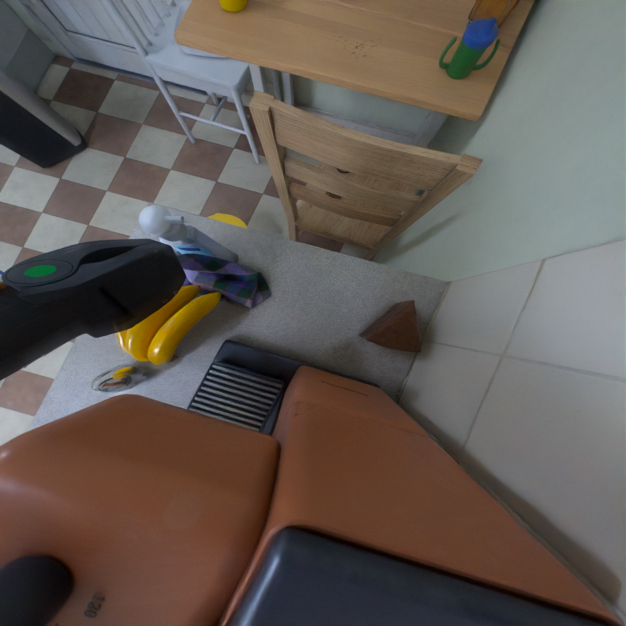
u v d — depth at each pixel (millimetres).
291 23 581
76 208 1308
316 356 381
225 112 1341
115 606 81
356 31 581
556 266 218
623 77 252
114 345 381
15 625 67
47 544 82
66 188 1314
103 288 178
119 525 82
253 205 1314
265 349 381
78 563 82
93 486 86
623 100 239
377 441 164
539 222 272
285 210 756
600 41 314
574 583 91
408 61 578
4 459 87
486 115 609
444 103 573
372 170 406
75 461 91
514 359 217
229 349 359
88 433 105
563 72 364
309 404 196
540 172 309
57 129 1174
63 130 1193
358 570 73
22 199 1310
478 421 222
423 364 352
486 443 205
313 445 134
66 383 377
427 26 584
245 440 134
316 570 71
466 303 321
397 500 108
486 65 578
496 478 184
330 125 351
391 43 580
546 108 363
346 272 388
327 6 584
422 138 935
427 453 169
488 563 88
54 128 1164
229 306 385
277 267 388
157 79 960
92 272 168
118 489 87
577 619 78
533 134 365
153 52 877
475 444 214
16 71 1248
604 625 79
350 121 1257
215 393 349
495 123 528
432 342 359
